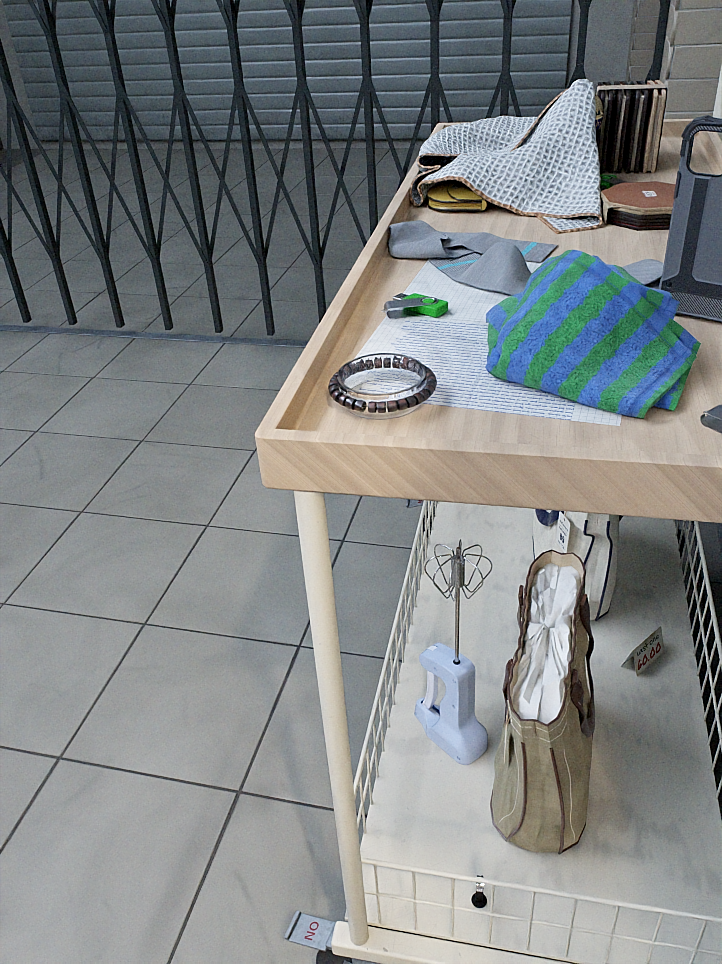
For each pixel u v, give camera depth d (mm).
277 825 1197
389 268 825
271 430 538
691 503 494
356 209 3593
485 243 854
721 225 637
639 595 1315
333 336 674
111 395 2316
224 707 1382
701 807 1008
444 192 972
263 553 1706
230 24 2026
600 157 1043
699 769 1051
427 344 678
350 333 705
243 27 4258
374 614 1541
